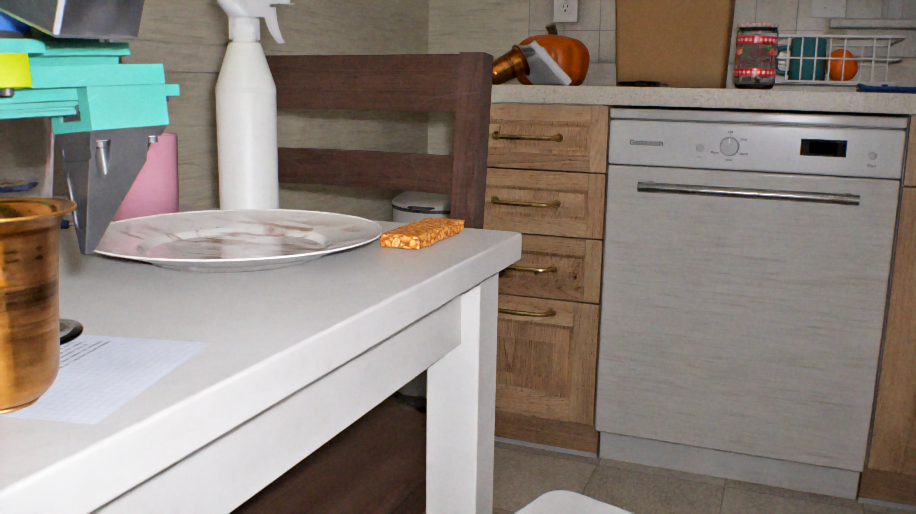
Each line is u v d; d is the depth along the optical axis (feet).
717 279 5.895
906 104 5.160
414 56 3.619
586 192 6.196
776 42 5.585
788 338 5.781
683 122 5.781
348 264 2.370
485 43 8.297
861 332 5.587
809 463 5.880
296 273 2.245
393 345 2.337
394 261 2.420
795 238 5.643
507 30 8.187
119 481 1.194
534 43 6.306
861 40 6.968
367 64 3.746
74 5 0.991
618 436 6.688
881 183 5.373
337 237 2.566
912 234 5.397
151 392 1.353
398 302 2.035
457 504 2.962
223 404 1.414
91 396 1.321
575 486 6.282
